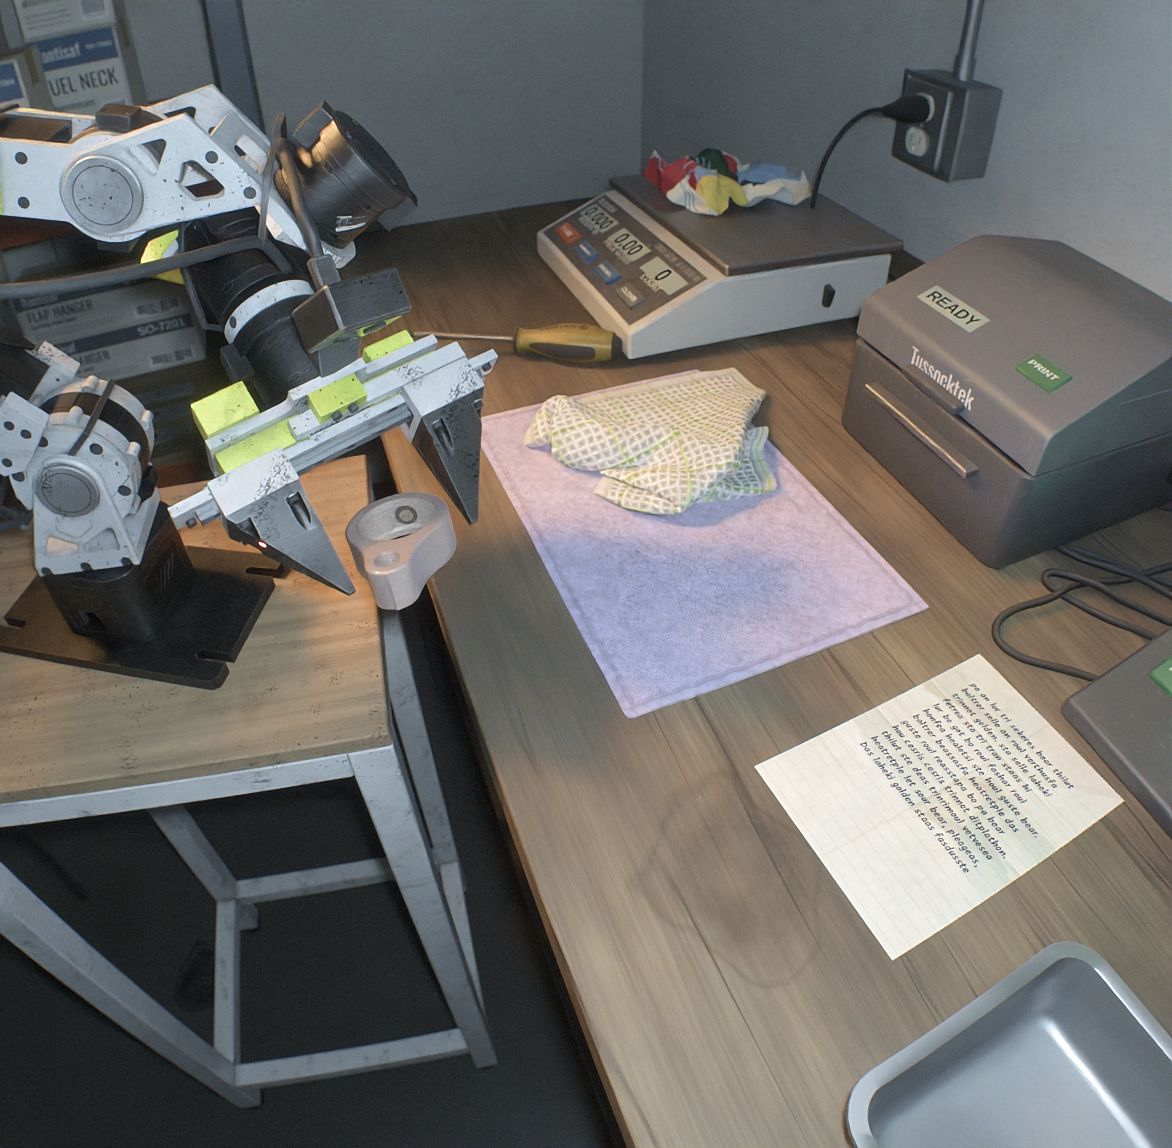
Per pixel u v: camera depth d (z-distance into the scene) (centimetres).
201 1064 85.5
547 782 44.1
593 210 93.9
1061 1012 31.7
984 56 79.6
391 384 44.2
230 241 39.1
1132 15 61.8
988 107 79.2
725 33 126.5
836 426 69.8
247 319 42.7
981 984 34.1
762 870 39.6
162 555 56.7
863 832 40.8
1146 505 57.7
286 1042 109.4
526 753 45.6
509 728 47.0
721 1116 30.6
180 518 39.9
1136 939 34.7
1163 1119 26.8
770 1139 29.8
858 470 64.9
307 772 52.7
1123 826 39.6
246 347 42.7
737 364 78.1
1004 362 52.0
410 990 116.2
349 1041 109.9
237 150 98.1
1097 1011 30.0
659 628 52.4
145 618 55.3
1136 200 67.5
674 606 53.8
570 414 65.6
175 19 125.0
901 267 96.1
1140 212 67.4
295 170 39.1
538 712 47.8
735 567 56.5
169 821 98.8
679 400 71.8
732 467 60.6
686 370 77.4
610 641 51.6
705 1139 29.9
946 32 83.5
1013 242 61.1
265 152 43.6
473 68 148.0
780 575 55.7
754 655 50.4
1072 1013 31.2
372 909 126.6
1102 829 39.7
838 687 48.4
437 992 116.0
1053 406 48.2
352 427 43.9
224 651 55.6
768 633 51.7
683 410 69.9
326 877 117.6
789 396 73.6
